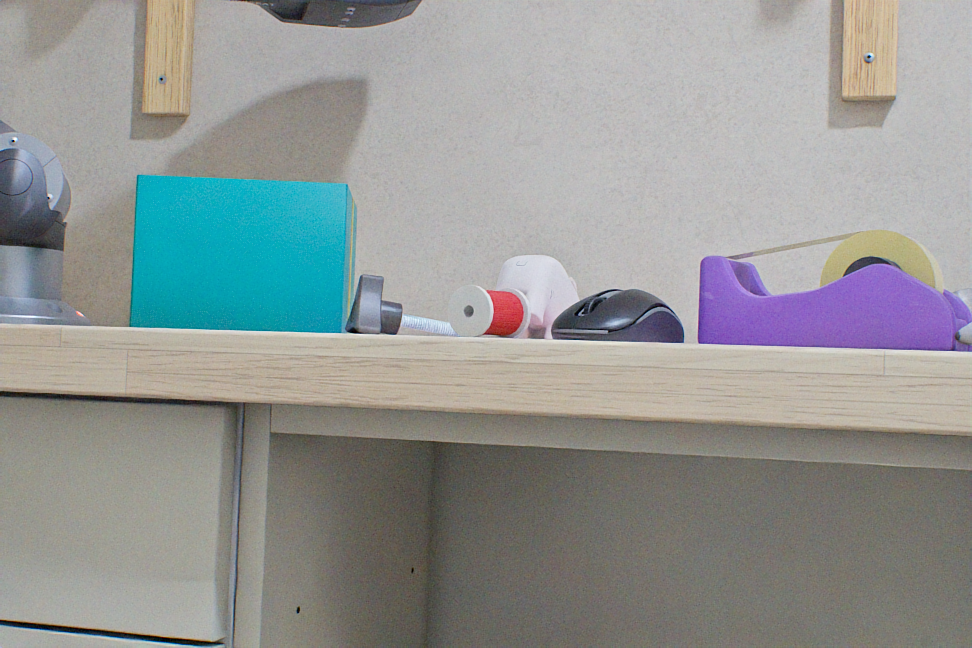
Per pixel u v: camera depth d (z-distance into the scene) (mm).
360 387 744
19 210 945
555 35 1127
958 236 1026
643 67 1103
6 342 812
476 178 1140
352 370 746
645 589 1046
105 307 1237
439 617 1093
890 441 719
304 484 872
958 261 1025
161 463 822
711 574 1032
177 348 778
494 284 1130
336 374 749
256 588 821
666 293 1088
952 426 654
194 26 1226
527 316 775
